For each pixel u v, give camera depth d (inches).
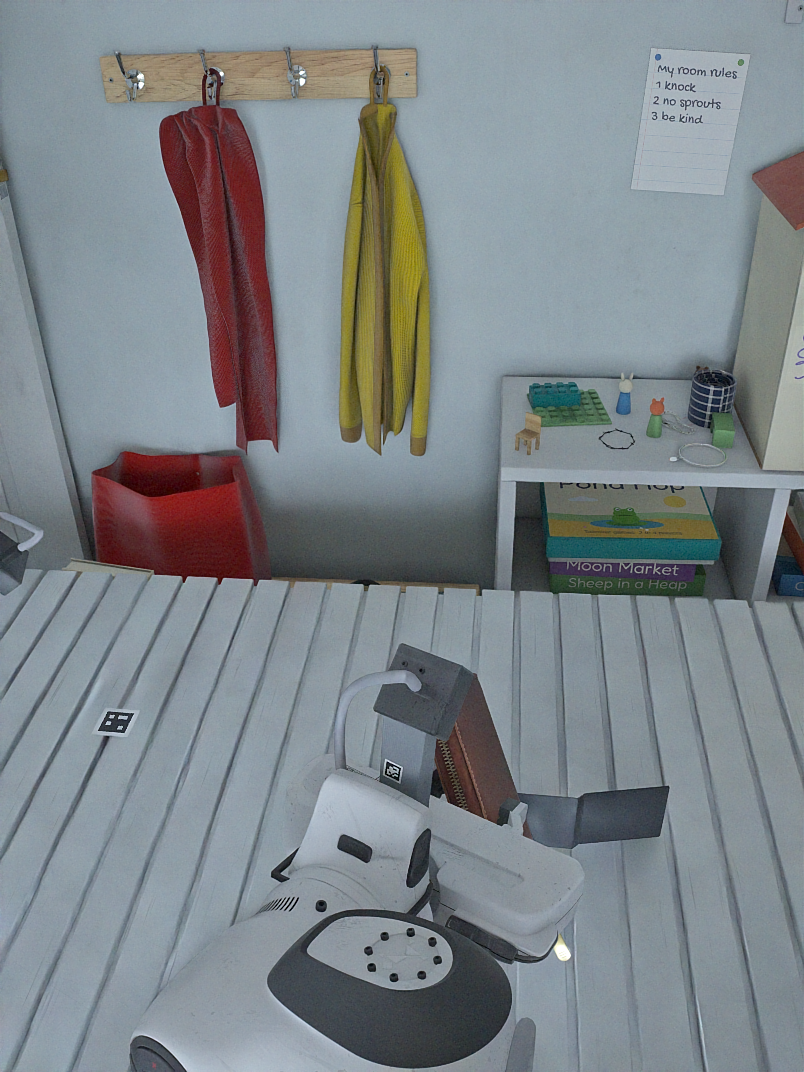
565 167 60.85
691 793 40.99
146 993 33.97
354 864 21.02
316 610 52.14
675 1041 32.04
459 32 57.13
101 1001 34.22
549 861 23.90
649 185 60.89
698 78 57.19
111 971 35.21
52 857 39.55
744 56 56.27
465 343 68.00
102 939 35.81
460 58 57.92
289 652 49.32
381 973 16.91
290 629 50.85
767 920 35.77
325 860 21.36
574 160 60.56
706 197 61.01
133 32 58.71
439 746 27.25
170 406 72.92
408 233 59.92
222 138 59.07
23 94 61.31
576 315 66.12
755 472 56.49
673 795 40.94
